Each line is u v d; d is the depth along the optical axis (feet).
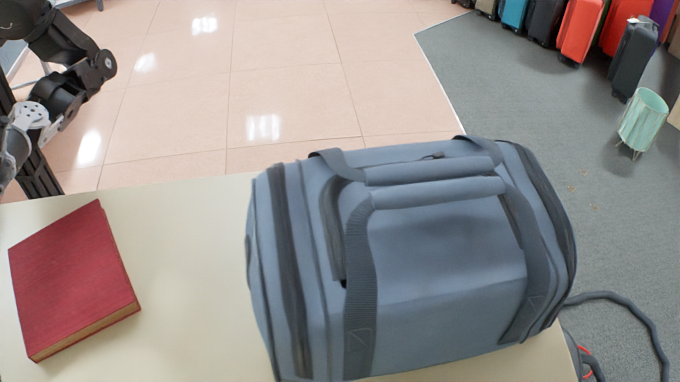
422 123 6.780
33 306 1.723
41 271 1.839
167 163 6.177
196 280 1.960
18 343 1.682
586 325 4.705
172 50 8.078
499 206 1.546
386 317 1.309
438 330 1.449
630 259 5.281
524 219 1.356
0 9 1.482
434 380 1.700
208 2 9.402
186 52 8.008
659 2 7.505
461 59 7.991
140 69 7.702
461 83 7.492
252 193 1.536
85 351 1.705
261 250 1.404
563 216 1.470
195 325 1.825
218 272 1.990
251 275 1.493
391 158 1.681
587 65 8.334
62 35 1.917
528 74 7.847
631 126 6.214
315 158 1.679
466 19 9.087
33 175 2.544
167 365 1.704
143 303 1.874
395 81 7.435
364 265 1.277
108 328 1.785
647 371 4.250
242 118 6.771
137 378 1.656
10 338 1.692
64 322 1.688
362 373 1.494
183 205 2.220
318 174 1.625
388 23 8.740
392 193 1.323
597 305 4.866
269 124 6.688
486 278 1.371
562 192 6.001
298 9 9.063
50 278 1.819
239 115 6.815
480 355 1.762
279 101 7.031
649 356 4.372
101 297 1.775
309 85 7.303
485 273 1.382
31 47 1.835
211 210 2.204
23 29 1.658
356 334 1.304
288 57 7.833
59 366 1.644
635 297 4.909
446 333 1.476
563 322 4.746
